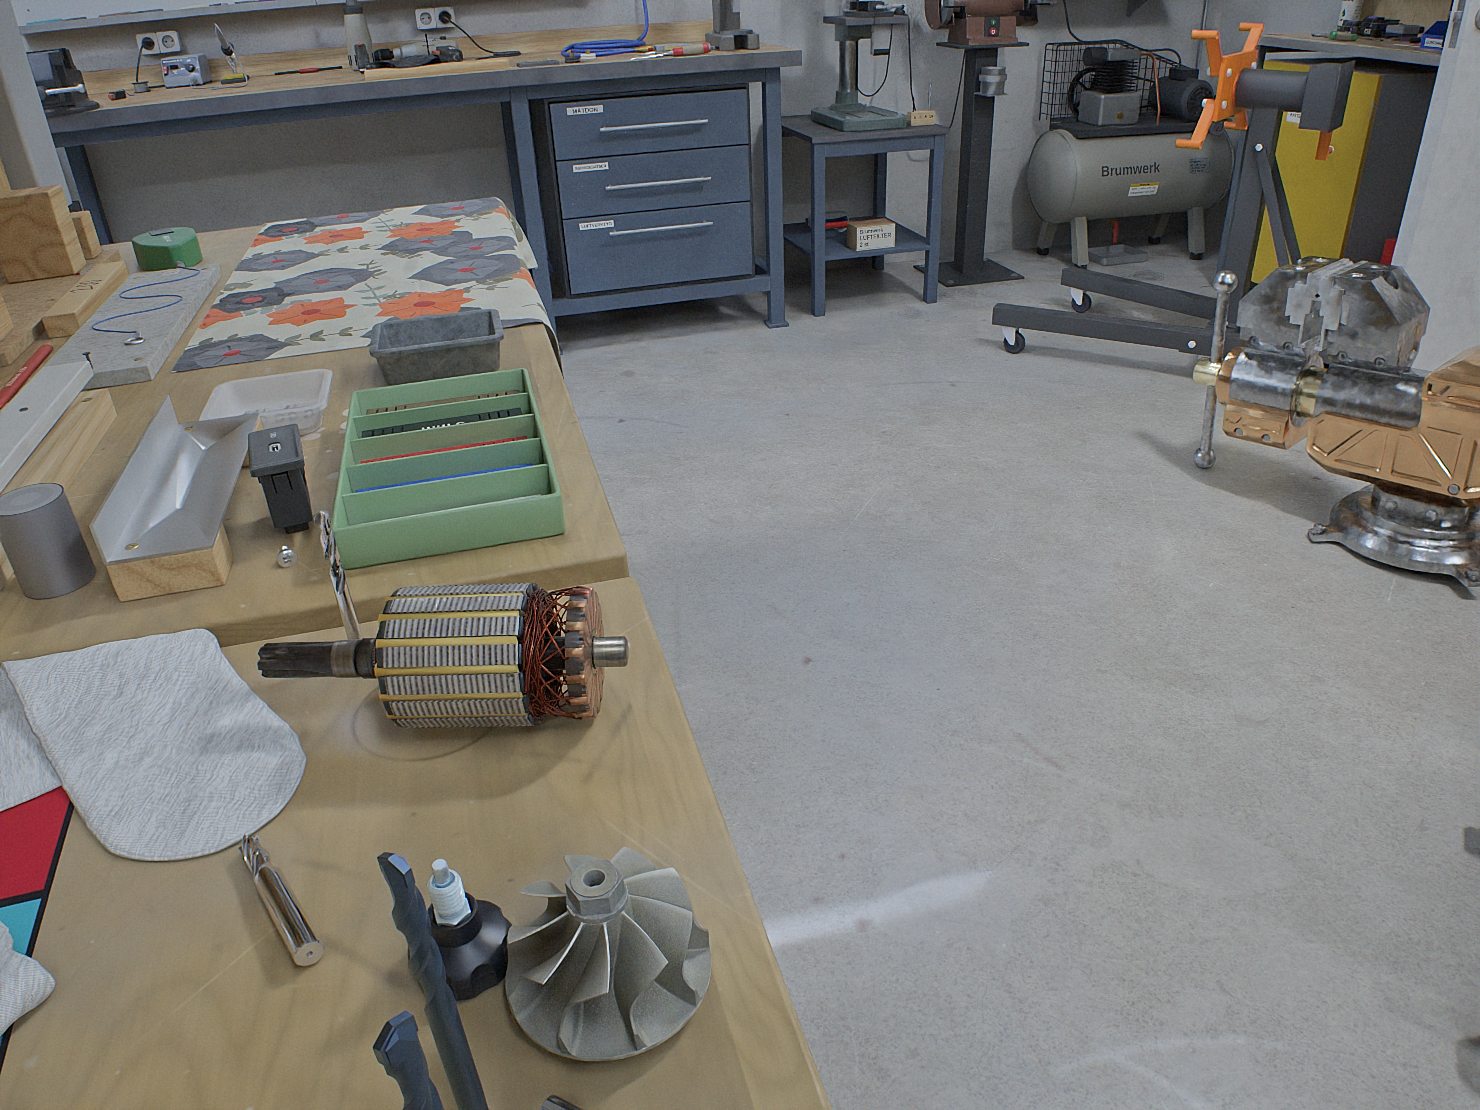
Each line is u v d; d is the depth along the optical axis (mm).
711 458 2687
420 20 3385
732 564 2219
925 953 1339
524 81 2948
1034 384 3054
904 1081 1184
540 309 889
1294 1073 1161
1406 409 2039
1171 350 3273
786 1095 267
